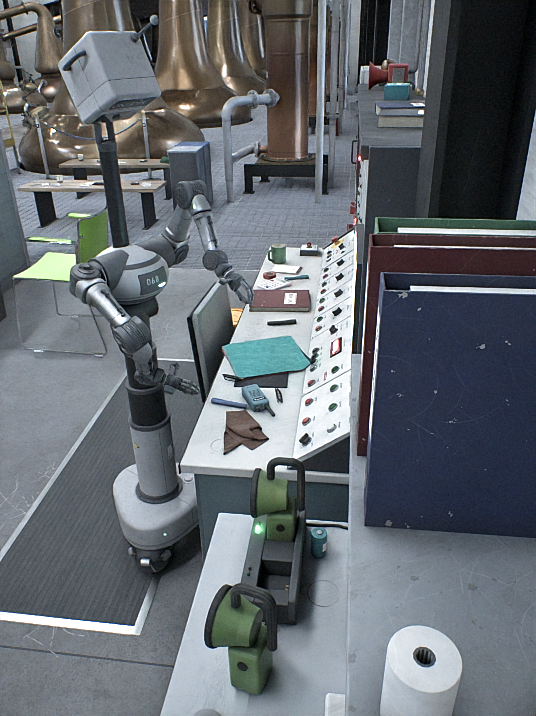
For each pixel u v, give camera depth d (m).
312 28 11.724
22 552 2.395
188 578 2.268
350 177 8.756
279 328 2.465
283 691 0.998
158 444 2.157
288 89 7.391
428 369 0.584
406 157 1.217
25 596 2.202
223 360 2.229
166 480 2.247
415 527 0.685
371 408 0.645
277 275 3.020
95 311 4.550
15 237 5.073
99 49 1.495
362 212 1.905
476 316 0.551
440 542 0.669
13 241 5.045
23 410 3.334
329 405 1.778
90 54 1.498
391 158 1.222
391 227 0.777
